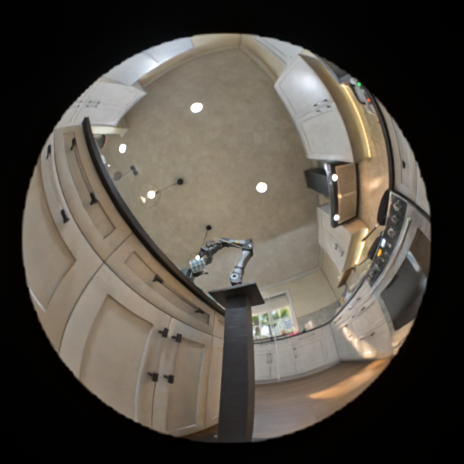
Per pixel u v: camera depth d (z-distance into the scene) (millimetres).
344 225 1050
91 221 203
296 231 2259
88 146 148
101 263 212
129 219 334
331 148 685
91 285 161
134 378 106
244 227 2272
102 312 162
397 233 177
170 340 308
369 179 548
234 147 1493
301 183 1714
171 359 258
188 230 2358
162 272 430
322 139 723
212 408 167
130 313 242
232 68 555
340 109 255
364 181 637
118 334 169
